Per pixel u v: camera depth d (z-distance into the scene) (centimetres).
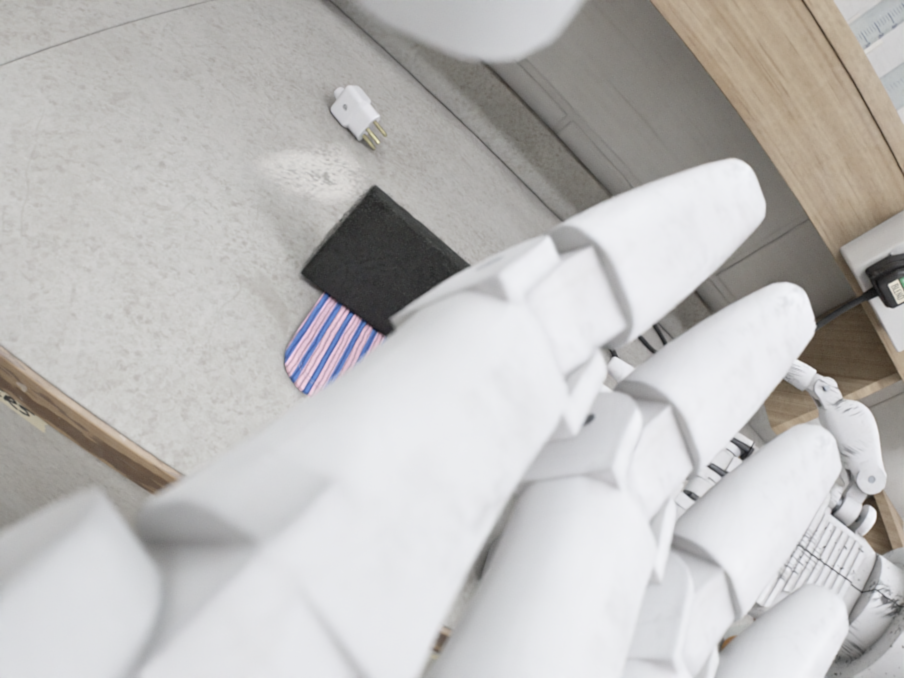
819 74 40.4
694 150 66.2
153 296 27.3
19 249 23.0
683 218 5.1
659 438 5.3
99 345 23.9
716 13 39.7
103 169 28.6
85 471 31.4
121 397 23.6
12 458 34.5
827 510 23.3
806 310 6.5
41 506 40.4
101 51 32.4
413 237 31.4
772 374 6.0
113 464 24.6
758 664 5.7
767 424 92.0
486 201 61.6
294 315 33.6
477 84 65.0
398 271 33.3
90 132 29.0
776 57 40.6
